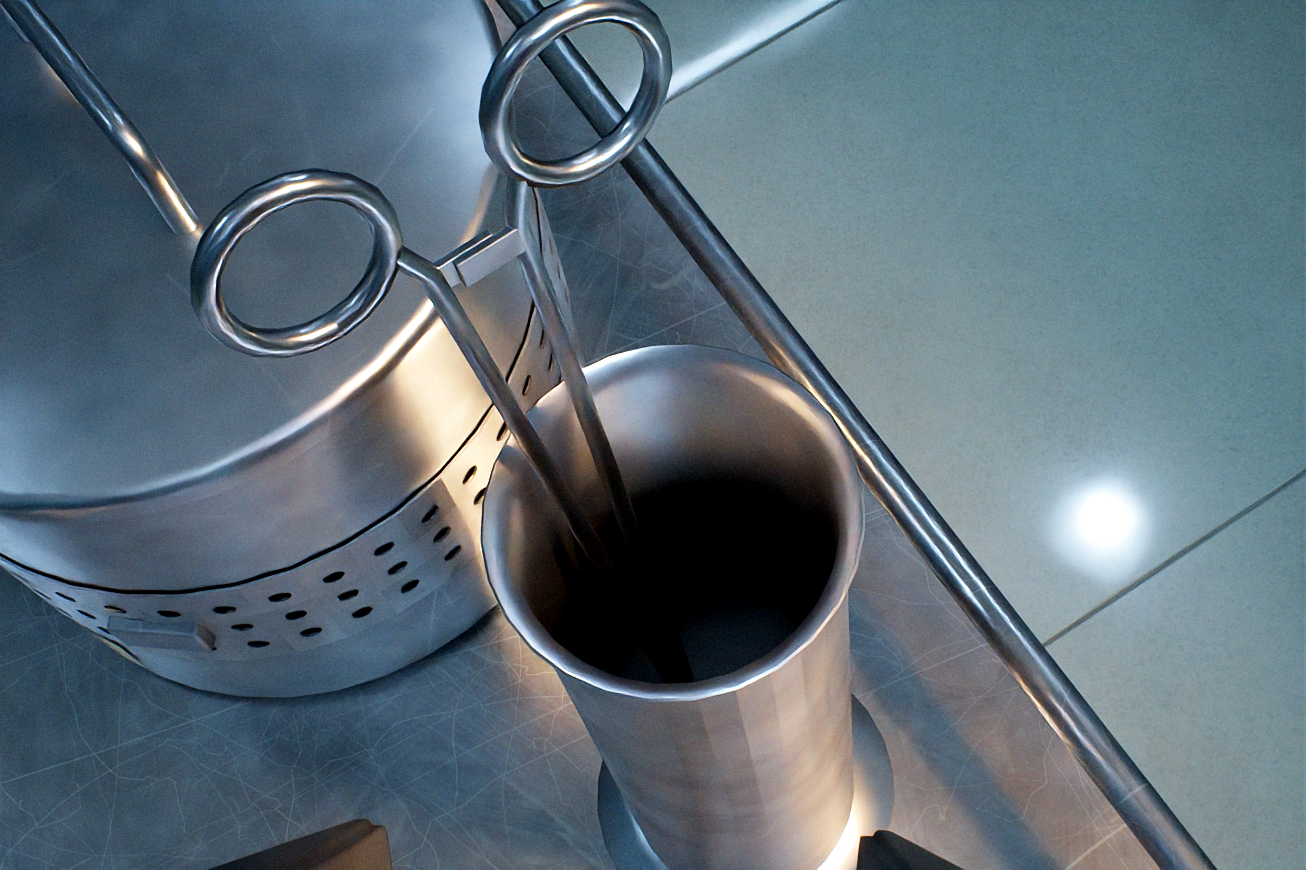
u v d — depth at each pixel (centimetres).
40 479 33.0
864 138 153.2
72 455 33.0
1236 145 148.9
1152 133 150.2
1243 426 138.0
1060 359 142.2
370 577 39.5
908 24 157.8
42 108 36.0
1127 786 37.7
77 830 44.5
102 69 36.2
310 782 44.3
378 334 33.5
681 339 48.6
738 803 32.7
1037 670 39.0
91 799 44.8
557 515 30.0
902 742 43.2
